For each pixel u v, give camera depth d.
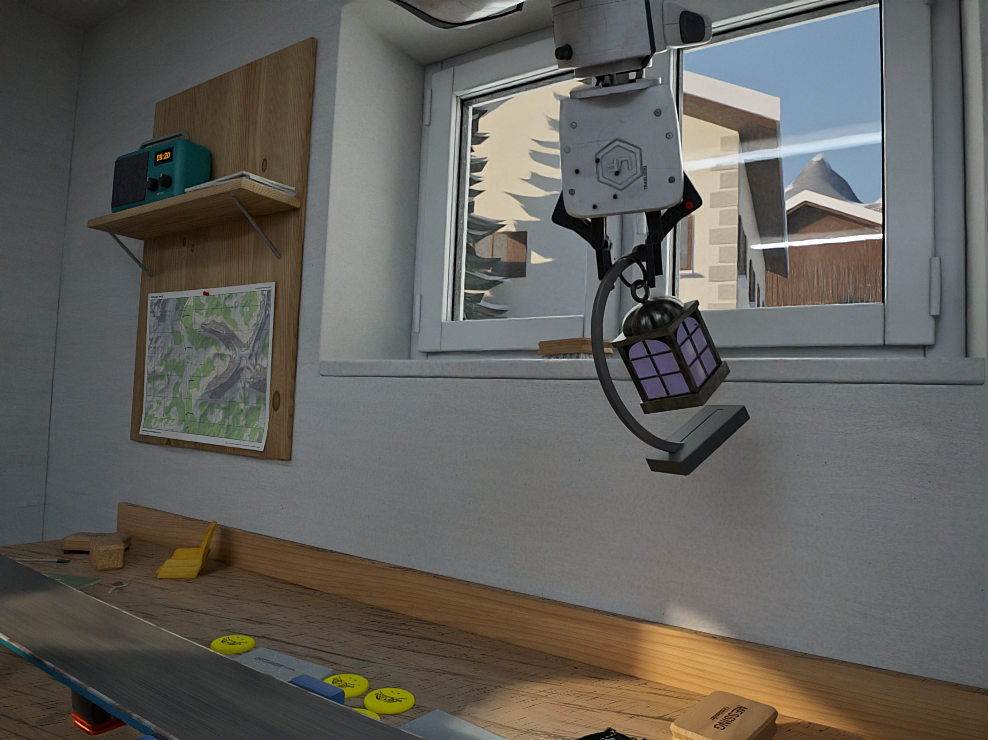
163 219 1.363
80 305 1.756
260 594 1.105
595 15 0.478
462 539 1.012
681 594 0.823
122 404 1.597
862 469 0.721
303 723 0.399
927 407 0.691
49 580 0.660
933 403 0.688
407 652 0.877
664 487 0.844
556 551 0.923
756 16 1.063
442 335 1.354
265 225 1.305
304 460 1.220
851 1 0.998
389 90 1.368
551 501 0.932
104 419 1.642
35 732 0.613
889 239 0.921
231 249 1.363
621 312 1.164
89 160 1.788
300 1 1.321
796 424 0.762
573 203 0.559
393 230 1.383
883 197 0.960
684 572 0.822
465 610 0.971
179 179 1.338
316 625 0.966
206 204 1.245
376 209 1.339
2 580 0.648
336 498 1.168
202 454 1.399
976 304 0.758
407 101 1.417
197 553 1.270
